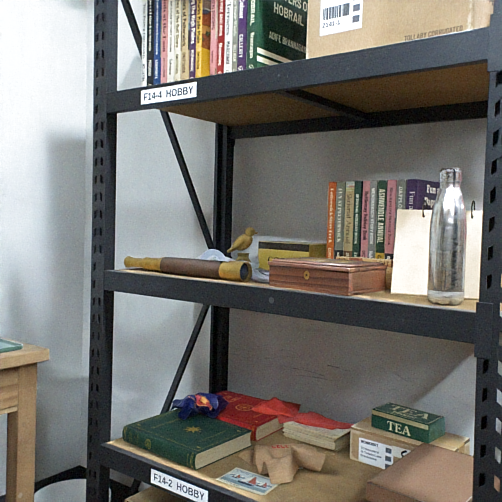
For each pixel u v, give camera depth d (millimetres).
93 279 1711
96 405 1757
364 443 1627
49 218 2572
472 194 1661
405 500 1202
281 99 1615
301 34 1536
